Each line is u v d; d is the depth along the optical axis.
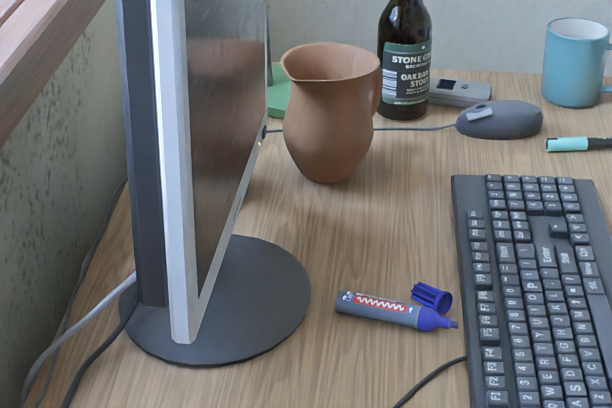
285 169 1.279
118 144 1.445
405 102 1.374
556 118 1.404
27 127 1.074
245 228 1.165
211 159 0.865
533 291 1.024
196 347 0.965
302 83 1.162
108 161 1.397
